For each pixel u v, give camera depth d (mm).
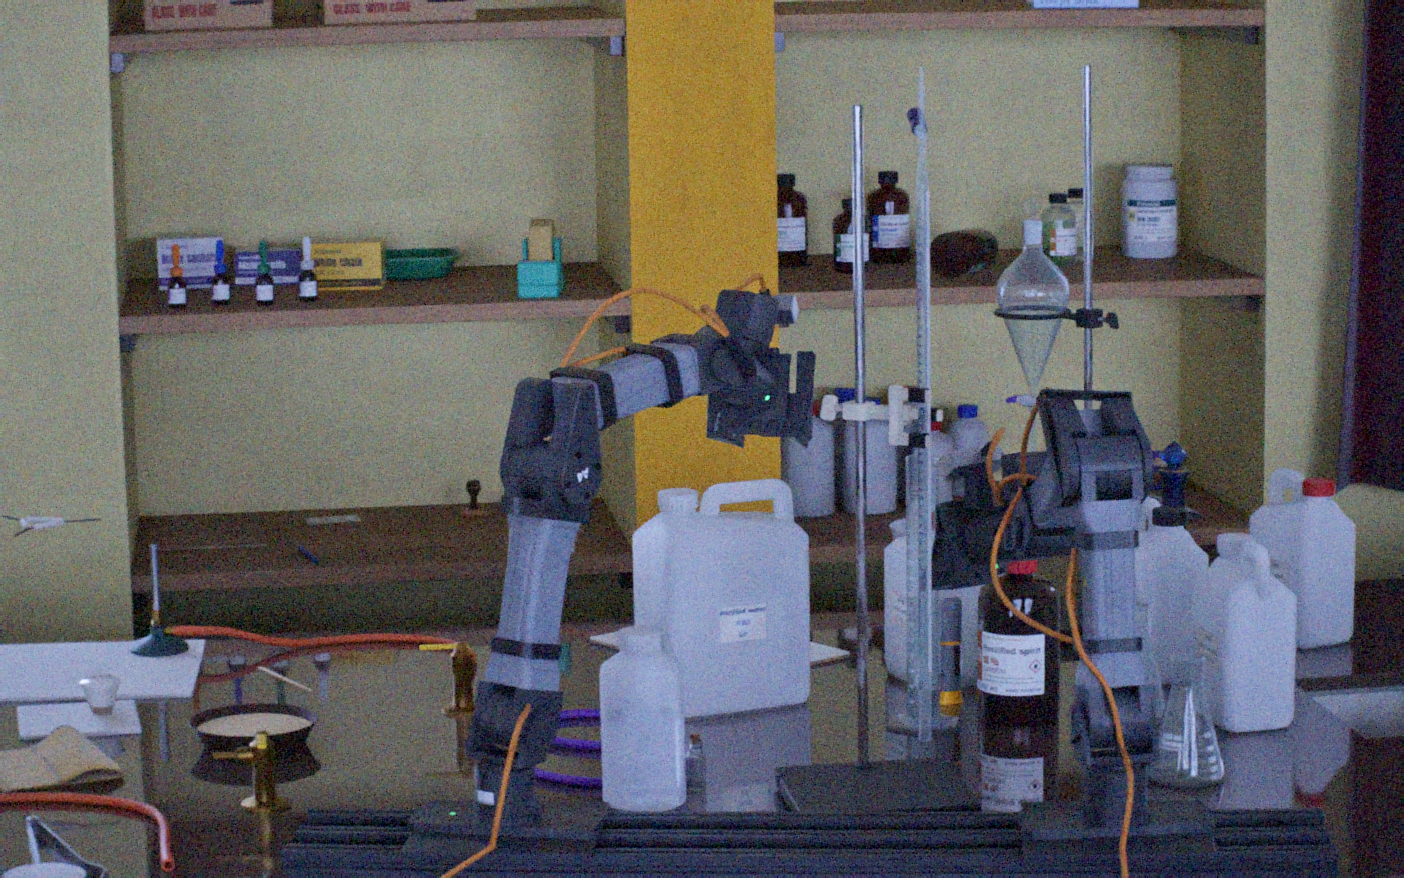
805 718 4035
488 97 6103
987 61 6222
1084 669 3411
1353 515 5892
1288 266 5798
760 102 5618
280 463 6161
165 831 3544
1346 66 5753
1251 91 5828
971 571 3779
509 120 6115
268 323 5575
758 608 4048
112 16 5636
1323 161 5775
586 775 3796
